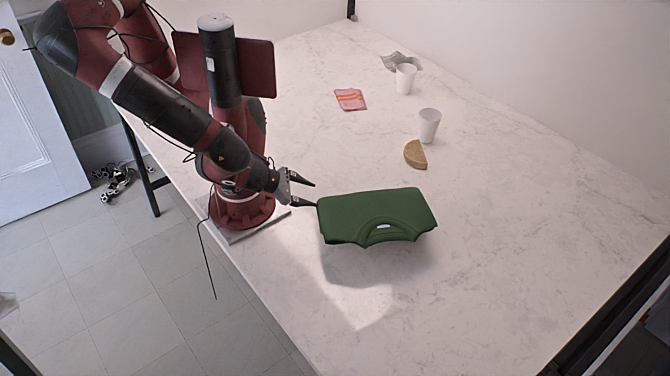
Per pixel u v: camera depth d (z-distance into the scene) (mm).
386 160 1651
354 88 1988
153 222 2369
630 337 1962
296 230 1405
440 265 1323
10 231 2300
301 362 1854
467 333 1171
